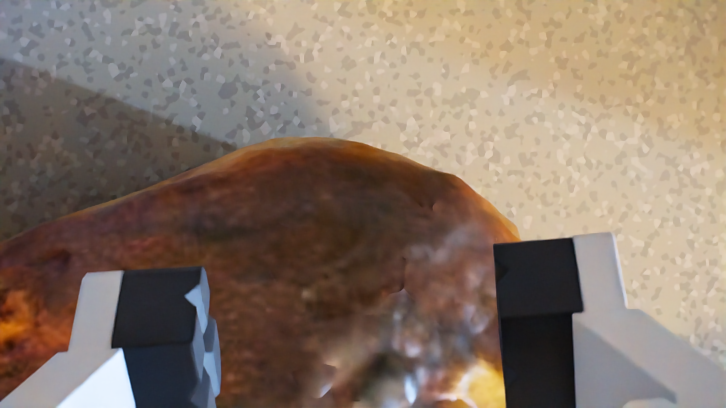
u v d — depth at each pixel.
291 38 0.418
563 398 0.220
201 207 0.327
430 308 0.333
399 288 0.329
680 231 0.437
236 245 0.324
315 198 0.330
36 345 0.316
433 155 0.424
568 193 0.431
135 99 0.410
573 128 0.432
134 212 0.327
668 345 0.205
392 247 0.331
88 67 0.408
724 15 0.440
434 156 0.424
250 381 0.320
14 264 0.324
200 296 0.225
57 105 0.406
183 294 0.223
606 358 0.209
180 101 0.412
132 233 0.323
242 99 0.415
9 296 0.320
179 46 0.412
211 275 0.321
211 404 0.226
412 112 0.423
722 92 0.440
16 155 0.404
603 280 0.217
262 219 0.327
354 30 0.421
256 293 0.322
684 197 0.437
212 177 0.333
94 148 0.408
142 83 0.411
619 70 0.434
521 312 0.214
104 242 0.323
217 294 0.321
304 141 0.347
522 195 0.429
